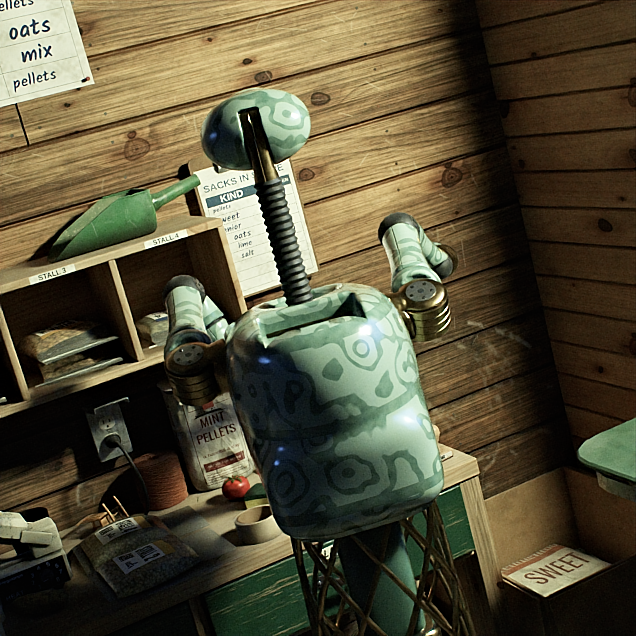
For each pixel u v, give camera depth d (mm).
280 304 1818
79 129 2355
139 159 2411
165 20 2403
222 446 2407
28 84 2304
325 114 2569
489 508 2824
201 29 2439
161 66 2410
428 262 2127
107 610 1975
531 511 2876
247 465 2438
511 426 2854
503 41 2640
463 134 2715
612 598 2337
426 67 2658
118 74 2375
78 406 2412
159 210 2439
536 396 2875
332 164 2588
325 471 1572
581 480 2844
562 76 2485
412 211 2682
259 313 1707
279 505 1598
